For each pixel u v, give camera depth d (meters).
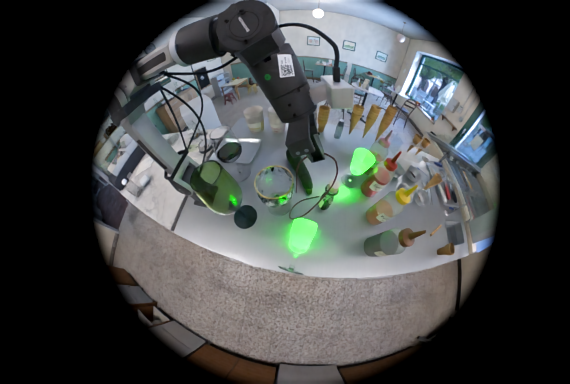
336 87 0.098
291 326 0.742
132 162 0.464
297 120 0.148
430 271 0.873
